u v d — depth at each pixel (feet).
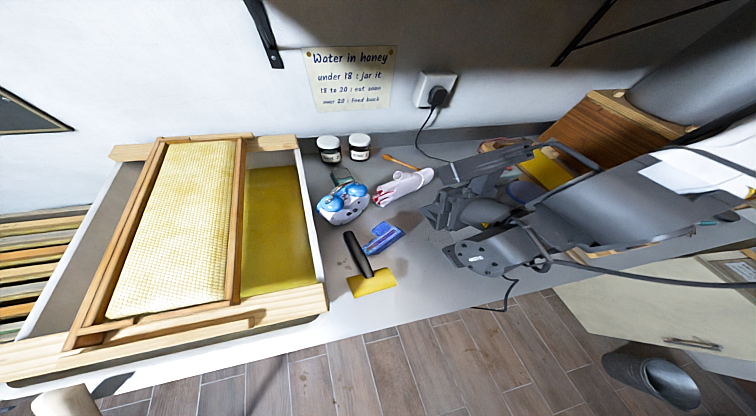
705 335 2.292
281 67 1.295
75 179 1.837
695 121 1.480
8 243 1.571
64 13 0.927
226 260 0.863
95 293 0.738
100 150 1.613
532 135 2.473
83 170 1.762
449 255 1.420
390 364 3.201
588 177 0.504
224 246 0.892
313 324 0.852
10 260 1.528
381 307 1.223
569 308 3.713
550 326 3.686
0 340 1.306
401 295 1.272
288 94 1.483
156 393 2.831
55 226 1.725
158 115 1.443
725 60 1.271
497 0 1.197
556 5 1.281
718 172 0.424
